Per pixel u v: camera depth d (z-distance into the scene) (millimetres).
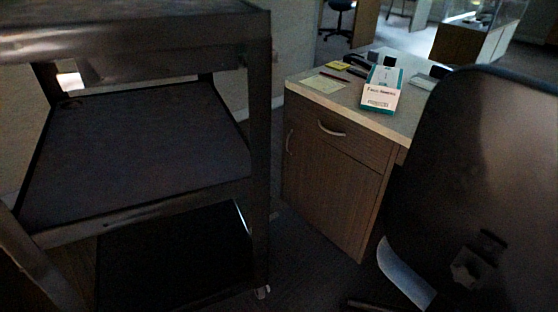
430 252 624
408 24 5292
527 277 472
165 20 460
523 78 420
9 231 541
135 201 664
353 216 1111
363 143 937
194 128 921
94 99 1049
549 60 3945
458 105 493
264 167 725
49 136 853
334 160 1070
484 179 484
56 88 1011
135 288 982
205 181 728
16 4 520
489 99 448
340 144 1016
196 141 865
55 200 654
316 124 1068
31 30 397
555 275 438
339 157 1044
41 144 810
